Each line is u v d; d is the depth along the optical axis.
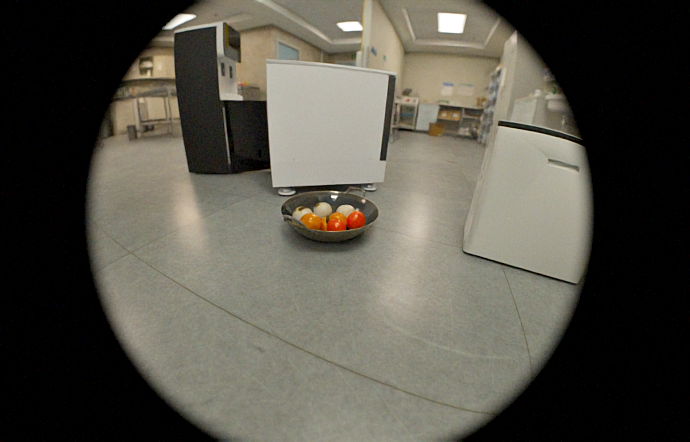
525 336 0.468
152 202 1.071
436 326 0.508
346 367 0.414
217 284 0.595
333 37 6.018
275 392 0.361
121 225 0.838
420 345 0.461
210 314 0.502
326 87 1.049
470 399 0.351
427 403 0.351
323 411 0.339
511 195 0.653
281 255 0.736
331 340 0.467
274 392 0.361
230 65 1.450
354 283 0.634
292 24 4.687
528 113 2.290
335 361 0.424
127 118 4.619
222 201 1.124
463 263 0.742
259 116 1.523
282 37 5.054
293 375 0.393
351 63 7.126
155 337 0.423
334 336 0.477
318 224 0.773
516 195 0.645
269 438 0.291
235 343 0.442
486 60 5.627
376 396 0.365
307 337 0.471
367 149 1.246
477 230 0.742
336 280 0.641
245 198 1.176
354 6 3.963
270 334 0.470
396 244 0.835
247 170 1.610
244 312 0.518
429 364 0.421
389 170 1.925
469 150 3.692
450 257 0.772
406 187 1.498
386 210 1.124
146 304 0.500
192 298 0.540
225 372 0.383
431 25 4.508
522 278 0.670
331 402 0.353
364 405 0.350
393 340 0.473
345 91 1.082
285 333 0.476
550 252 0.639
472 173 2.037
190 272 0.628
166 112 4.347
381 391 0.373
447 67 6.113
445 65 6.113
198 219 0.932
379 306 0.561
